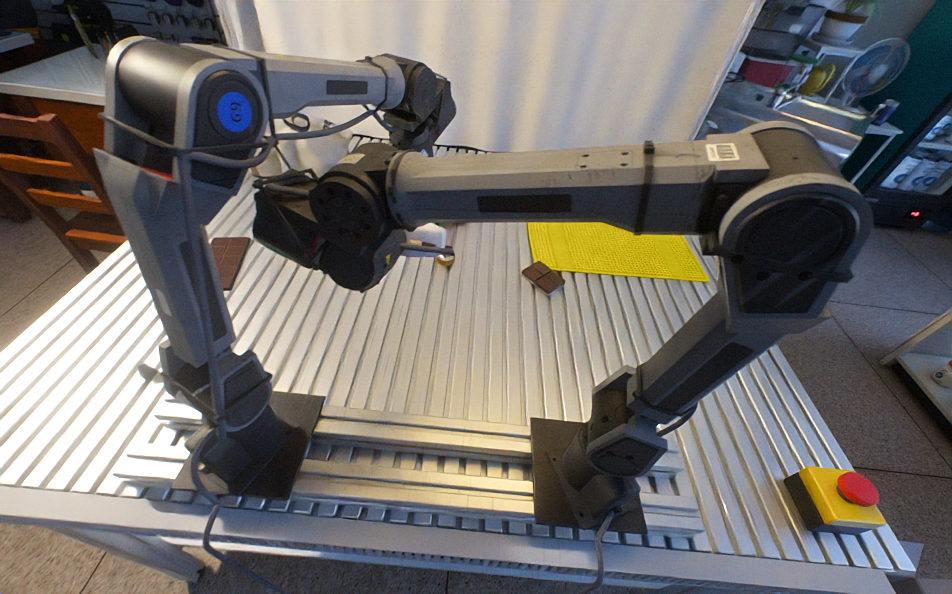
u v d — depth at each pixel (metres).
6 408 0.546
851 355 1.964
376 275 0.355
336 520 0.490
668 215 0.226
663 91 1.099
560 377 0.670
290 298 0.736
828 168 0.192
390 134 0.548
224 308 0.353
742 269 0.216
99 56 1.803
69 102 1.568
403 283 0.794
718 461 0.590
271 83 0.309
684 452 0.599
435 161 0.284
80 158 1.125
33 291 1.759
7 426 0.528
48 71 1.631
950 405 1.687
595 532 0.517
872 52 2.423
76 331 0.642
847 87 2.845
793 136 0.219
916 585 1.136
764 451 0.609
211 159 0.262
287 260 0.821
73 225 1.431
